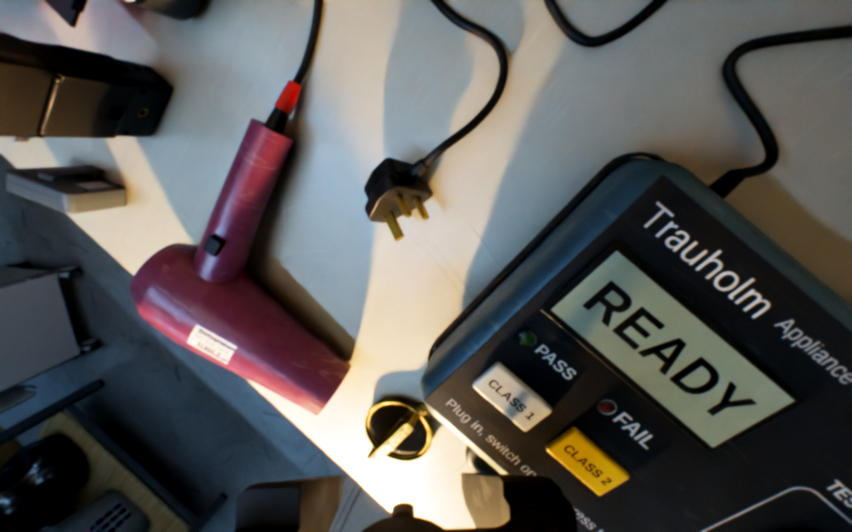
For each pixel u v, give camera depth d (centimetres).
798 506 20.5
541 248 23.2
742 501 21.3
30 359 162.7
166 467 204.1
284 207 34.4
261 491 17.4
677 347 19.6
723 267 18.2
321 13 28.5
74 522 167.2
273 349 32.0
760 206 24.7
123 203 38.5
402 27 27.5
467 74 27.2
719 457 20.9
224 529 206.0
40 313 164.9
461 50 26.9
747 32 22.5
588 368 21.5
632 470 22.5
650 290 19.2
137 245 40.6
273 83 31.3
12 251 187.1
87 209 35.3
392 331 35.1
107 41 34.4
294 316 35.7
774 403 19.1
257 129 28.9
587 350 21.2
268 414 171.3
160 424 194.8
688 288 18.9
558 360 21.8
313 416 40.9
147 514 185.5
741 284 18.2
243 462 185.6
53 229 174.6
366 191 29.0
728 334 18.9
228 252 31.3
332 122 30.9
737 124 23.8
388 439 35.7
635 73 24.5
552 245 21.5
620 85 24.9
